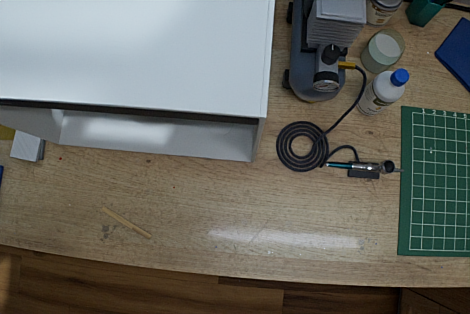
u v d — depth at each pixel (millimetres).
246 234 611
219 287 1357
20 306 1340
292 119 645
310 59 543
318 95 570
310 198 621
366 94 587
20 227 614
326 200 620
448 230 606
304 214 616
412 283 594
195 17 322
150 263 603
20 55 318
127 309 1342
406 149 631
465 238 603
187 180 627
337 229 611
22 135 624
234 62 314
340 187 624
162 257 605
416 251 600
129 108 316
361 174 619
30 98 310
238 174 629
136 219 616
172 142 633
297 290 1353
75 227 614
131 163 633
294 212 617
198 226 614
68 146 639
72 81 313
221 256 605
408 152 630
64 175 630
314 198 621
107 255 606
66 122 640
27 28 323
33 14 325
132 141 633
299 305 1343
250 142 632
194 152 629
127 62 315
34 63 316
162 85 311
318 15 436
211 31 320
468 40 665
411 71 660
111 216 614
